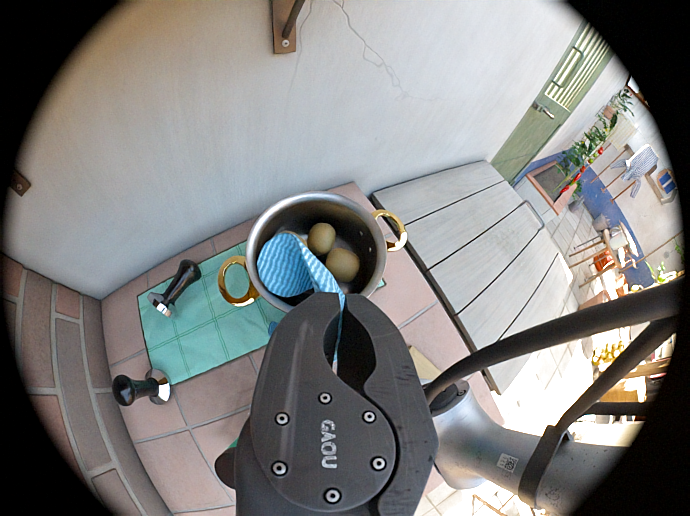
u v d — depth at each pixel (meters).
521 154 0.876
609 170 1.558
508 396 0.980
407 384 0.069
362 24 0.145
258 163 0.267
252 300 0.227
